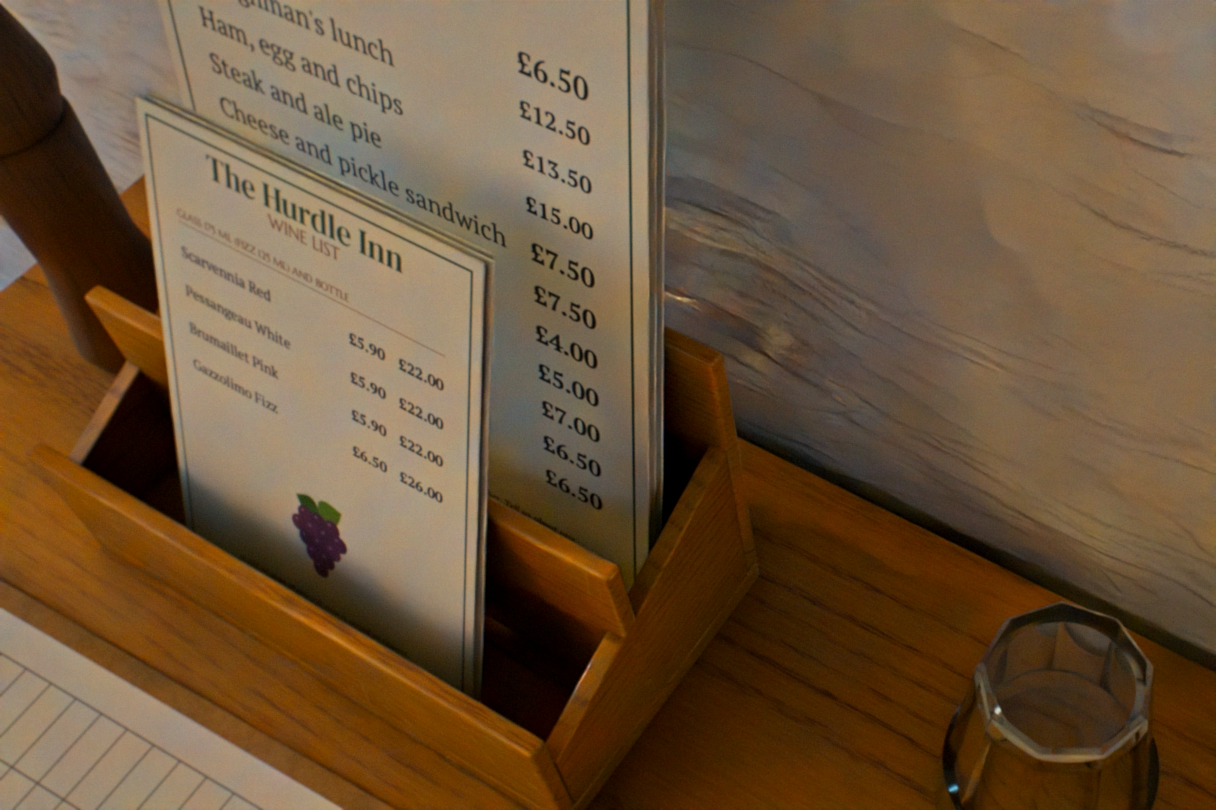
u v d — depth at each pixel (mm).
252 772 580
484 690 590
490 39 454
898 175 495
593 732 547
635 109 439
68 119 609
